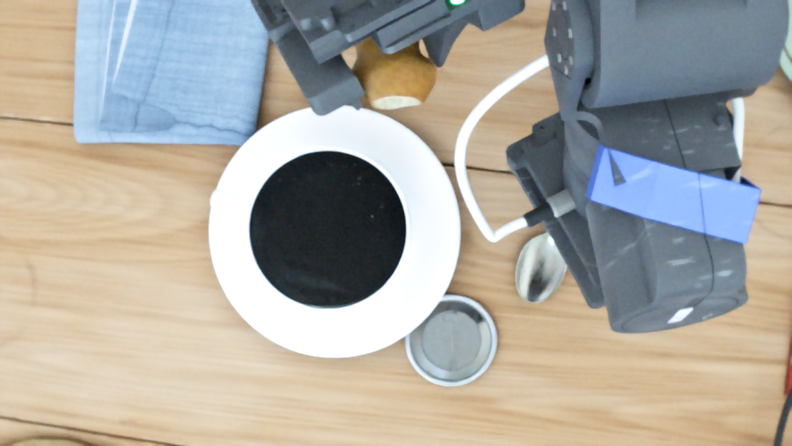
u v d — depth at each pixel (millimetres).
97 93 580
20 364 580
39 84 587
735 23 297
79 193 584
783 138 585
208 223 584
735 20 296
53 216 584
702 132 343
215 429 579
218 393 580
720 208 327
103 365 580
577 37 308
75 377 580
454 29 411
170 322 581
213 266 583
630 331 378
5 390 580
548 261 581
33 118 587
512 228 462
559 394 580
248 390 580
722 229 327
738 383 580
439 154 585
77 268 583
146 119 574
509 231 462
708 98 348
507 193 584
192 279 582
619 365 580
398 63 446
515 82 387
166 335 581
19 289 582
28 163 585
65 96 586
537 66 381
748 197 324
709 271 327
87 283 582
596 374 580
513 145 503
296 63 368
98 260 583
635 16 293
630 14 292
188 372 580
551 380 580
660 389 580
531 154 481
